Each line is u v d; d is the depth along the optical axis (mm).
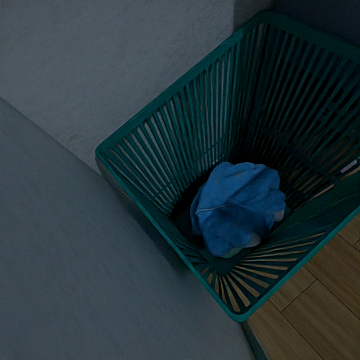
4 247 69
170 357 109
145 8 220
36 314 61
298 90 351
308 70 316
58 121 248
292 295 579
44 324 61
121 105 288
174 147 408
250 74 399
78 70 222
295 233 325
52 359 56
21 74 193
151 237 340
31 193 111
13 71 188
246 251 639
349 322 535
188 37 278
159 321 130
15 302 58
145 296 140
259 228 460
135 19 221
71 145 283
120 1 201
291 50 315
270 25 347
